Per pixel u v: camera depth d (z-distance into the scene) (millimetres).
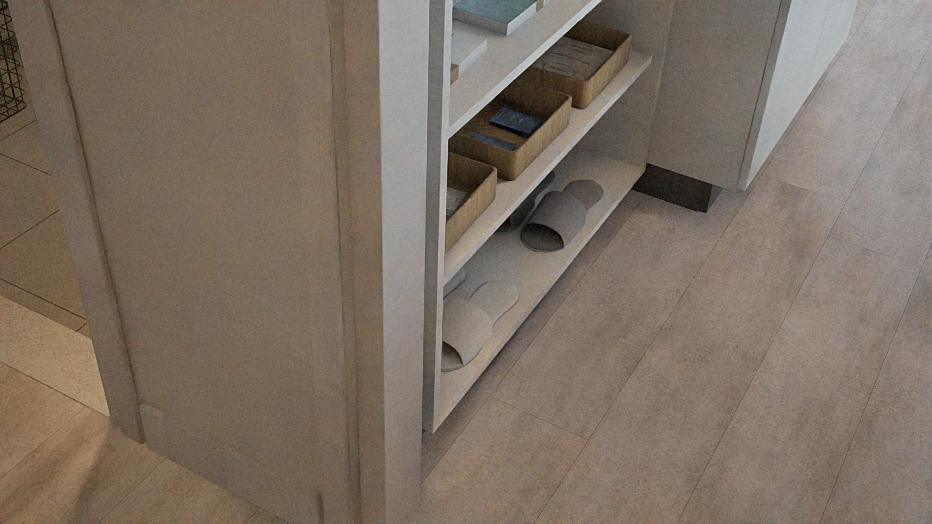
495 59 1607
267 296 1434
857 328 2108
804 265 2252
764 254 2275
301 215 1310
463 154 1833
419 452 1650
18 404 1882
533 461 1823
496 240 2121
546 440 1859
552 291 2160
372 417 1498
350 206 1289
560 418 1899
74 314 2061
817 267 2248
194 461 1757
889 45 3007
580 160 2346
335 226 1278
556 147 1905
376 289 1346
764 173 2506
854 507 1774
